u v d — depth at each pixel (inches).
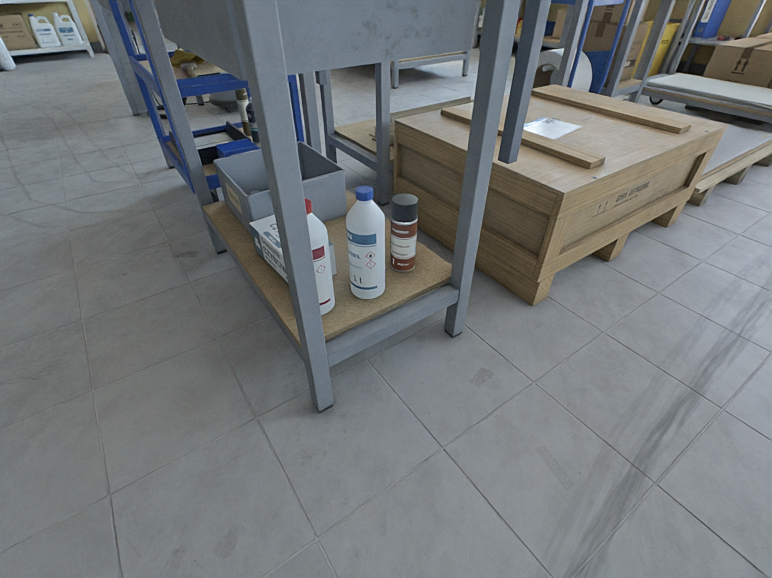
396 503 30.81
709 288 51.03
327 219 48.61
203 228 62.60
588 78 88.40
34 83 137.35
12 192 72.41
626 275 53.16
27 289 50.98
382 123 59.37
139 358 42.10
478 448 34.30
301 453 33.95
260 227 40.83
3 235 61.06
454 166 49.78
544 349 43.03
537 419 36.47
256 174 52.56
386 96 57.38
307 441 34.80
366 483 32.00
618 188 44.82
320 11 21.17
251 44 18.08
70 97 123.15
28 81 139.65
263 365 41.36
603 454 33.88
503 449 34.22
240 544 28.66
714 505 30.68
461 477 32.36
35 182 75.71
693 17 102.71
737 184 74.81
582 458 33.60
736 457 33.64
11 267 54.66
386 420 36.39
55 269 54.30
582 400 38.04
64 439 34.97
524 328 45.49
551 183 40.06
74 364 41.48
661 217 62.60
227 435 35.26
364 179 76.63
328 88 70.40
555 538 28.94
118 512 30.33
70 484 31.96
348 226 33.21
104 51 186.22
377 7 22.78
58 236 60.85
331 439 34.95
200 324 46.04
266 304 39.22
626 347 43.32
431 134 51.44
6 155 86.28
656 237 60.48
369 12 22.67
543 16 26.42
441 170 53.26
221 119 105.83
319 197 46.30
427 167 55.46
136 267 54.62
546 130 52.56
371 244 33.54
